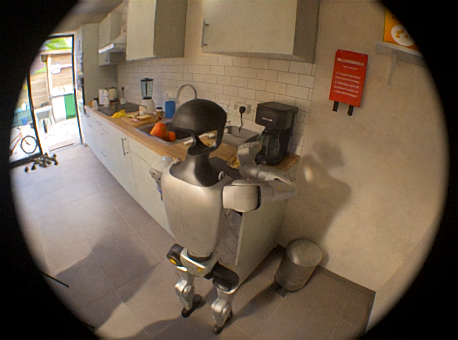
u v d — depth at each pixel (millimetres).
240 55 1186
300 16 731
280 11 738
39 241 1262
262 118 1017
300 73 1088
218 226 527
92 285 1087
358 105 905
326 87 1024
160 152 1188
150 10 1306
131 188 1868
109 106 2371
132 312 990
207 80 1577
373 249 1067
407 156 818
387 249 995
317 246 1233
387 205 955
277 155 1128
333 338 867
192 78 1681
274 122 985
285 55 857
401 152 837
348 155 1058
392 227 953
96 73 2456
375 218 1024
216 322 949
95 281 1126
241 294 1236
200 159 502
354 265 1188
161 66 1924
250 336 941
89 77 2393
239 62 1332
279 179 622
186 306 1033
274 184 550
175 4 1366
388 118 843
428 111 674
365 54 810
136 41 1556
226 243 1080
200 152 510
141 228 1728
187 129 430
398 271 917
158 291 1183
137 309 1020
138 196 1791
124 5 1711
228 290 668
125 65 2478
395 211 925
